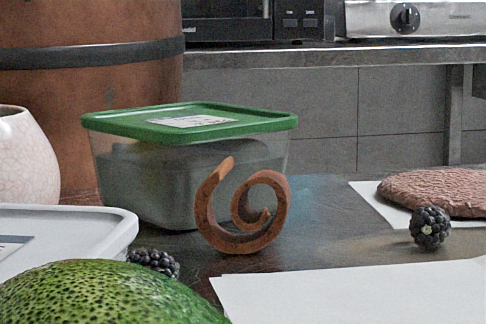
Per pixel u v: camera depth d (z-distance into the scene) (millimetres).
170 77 945
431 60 1865
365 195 607
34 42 797
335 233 515
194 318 179
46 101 811
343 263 458
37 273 188
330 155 2518
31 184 386
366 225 531
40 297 176
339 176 670
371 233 514
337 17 1948
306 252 478
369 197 600
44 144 403
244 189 467
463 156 2627
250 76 2417
